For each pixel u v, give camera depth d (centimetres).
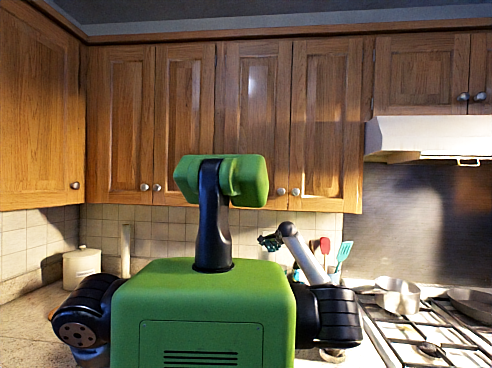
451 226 126.5
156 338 34.6
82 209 151.2
